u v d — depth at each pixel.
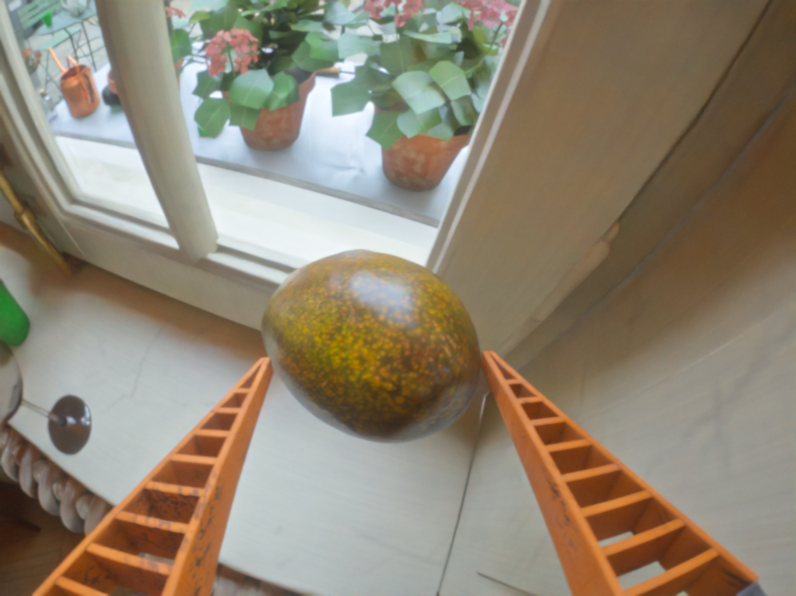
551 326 0.263
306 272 0.142
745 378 0.089
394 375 0.114
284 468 0.340
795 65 0.066
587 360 0.219
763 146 0.096
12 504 0.809
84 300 0.381
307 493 0.331
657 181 0.142
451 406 0.125
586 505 0.084
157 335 0.380
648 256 0.198
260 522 0.309
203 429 0.100
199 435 0.096
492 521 0.252
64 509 0.390
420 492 0.347
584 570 0.059
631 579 0.101
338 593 0.286
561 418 0.102
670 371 0.138
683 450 0.109
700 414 0.107
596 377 0.202
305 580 0.288
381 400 0.116
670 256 0.159
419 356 0.114
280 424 0.360
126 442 0.317
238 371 0.379
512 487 0.246
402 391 0.115
